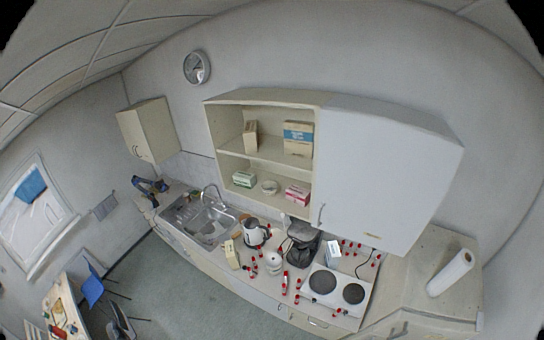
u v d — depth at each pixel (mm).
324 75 747
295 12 594
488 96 327
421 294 548
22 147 664
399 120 471
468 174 574
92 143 1607
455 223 736
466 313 385
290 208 1013
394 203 604
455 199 681
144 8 355
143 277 2130
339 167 654
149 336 1485
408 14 359
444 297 495
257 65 875
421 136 424
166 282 2097
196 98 1251
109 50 630
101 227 1959
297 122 777
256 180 1231
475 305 385
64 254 1394
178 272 2224
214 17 761
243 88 990
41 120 839
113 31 411
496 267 519
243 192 1147
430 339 479
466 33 235
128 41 660
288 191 1018
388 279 874
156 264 2312
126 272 2166
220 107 940
